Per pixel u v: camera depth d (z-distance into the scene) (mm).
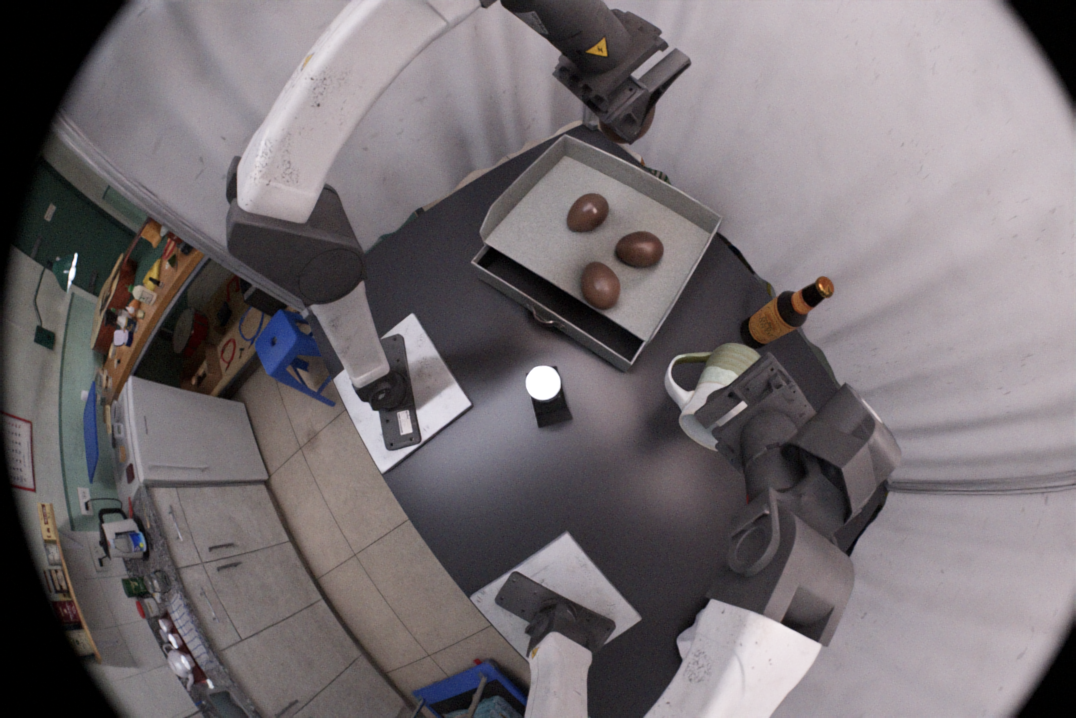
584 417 565
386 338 568
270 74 225
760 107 373
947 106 131
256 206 136
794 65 274
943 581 237
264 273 166
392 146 488
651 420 564
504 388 576
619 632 465
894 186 273
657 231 565
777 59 290
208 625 473
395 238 646
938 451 374
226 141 247
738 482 538
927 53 107
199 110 175
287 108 112
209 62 135
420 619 1207
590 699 442
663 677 452
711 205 614
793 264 536
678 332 599
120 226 791
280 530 1162
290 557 1112
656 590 497
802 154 370
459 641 1187
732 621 132
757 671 105
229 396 1427
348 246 207
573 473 545
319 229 195
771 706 97
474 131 575
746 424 290
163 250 697
